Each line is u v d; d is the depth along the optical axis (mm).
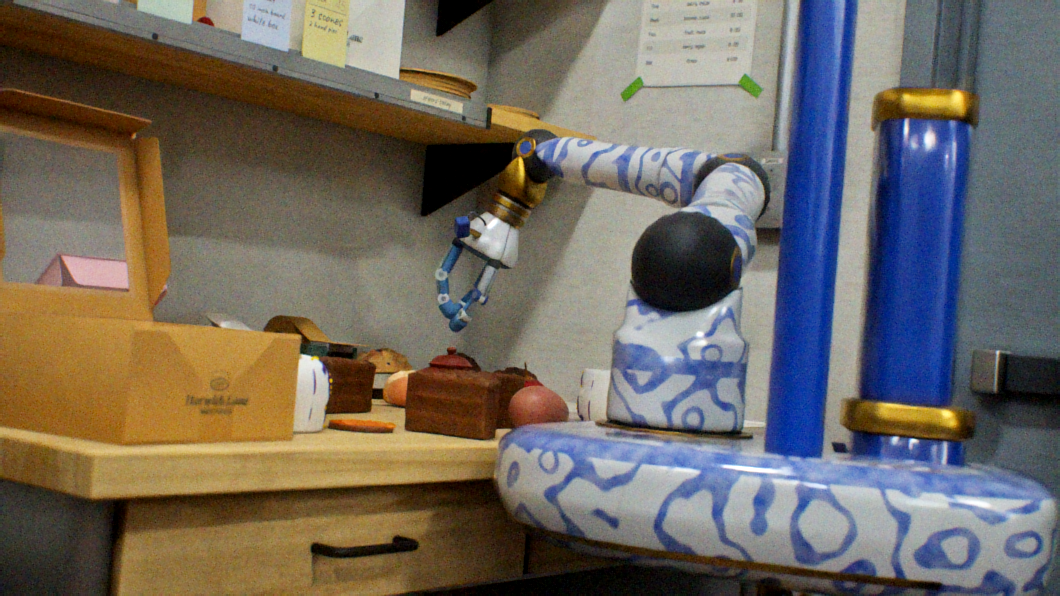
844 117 1209
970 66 2045
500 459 1316
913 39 2002
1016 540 1149
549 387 2389
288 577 1274
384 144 2333
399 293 2380
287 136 2165
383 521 1368
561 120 2415
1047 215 1984
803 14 1218
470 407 1478
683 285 1343
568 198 2393
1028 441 1977
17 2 1454
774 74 2156
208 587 1202
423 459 1351
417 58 2386
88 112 1347
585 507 1215
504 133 2191
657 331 1350
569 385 2363
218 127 2060
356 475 1280
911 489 1152
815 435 1198
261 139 2125
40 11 1480
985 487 1165
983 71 2057
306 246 2207
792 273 1203
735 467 1171
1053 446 1955
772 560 1166
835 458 1201
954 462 1271
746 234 1430
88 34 1660
